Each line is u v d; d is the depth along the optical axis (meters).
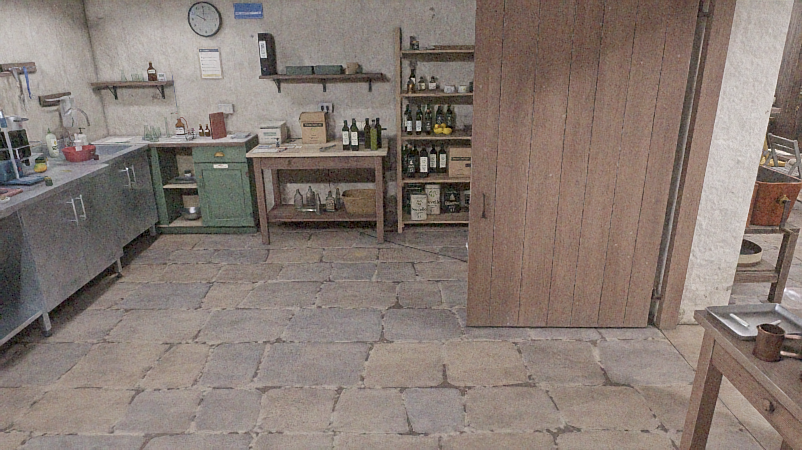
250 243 4.727
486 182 2.958
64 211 3.336
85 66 4.647
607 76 2.737
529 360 2.943
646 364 2.885
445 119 4.952
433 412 2.538
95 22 4.670
